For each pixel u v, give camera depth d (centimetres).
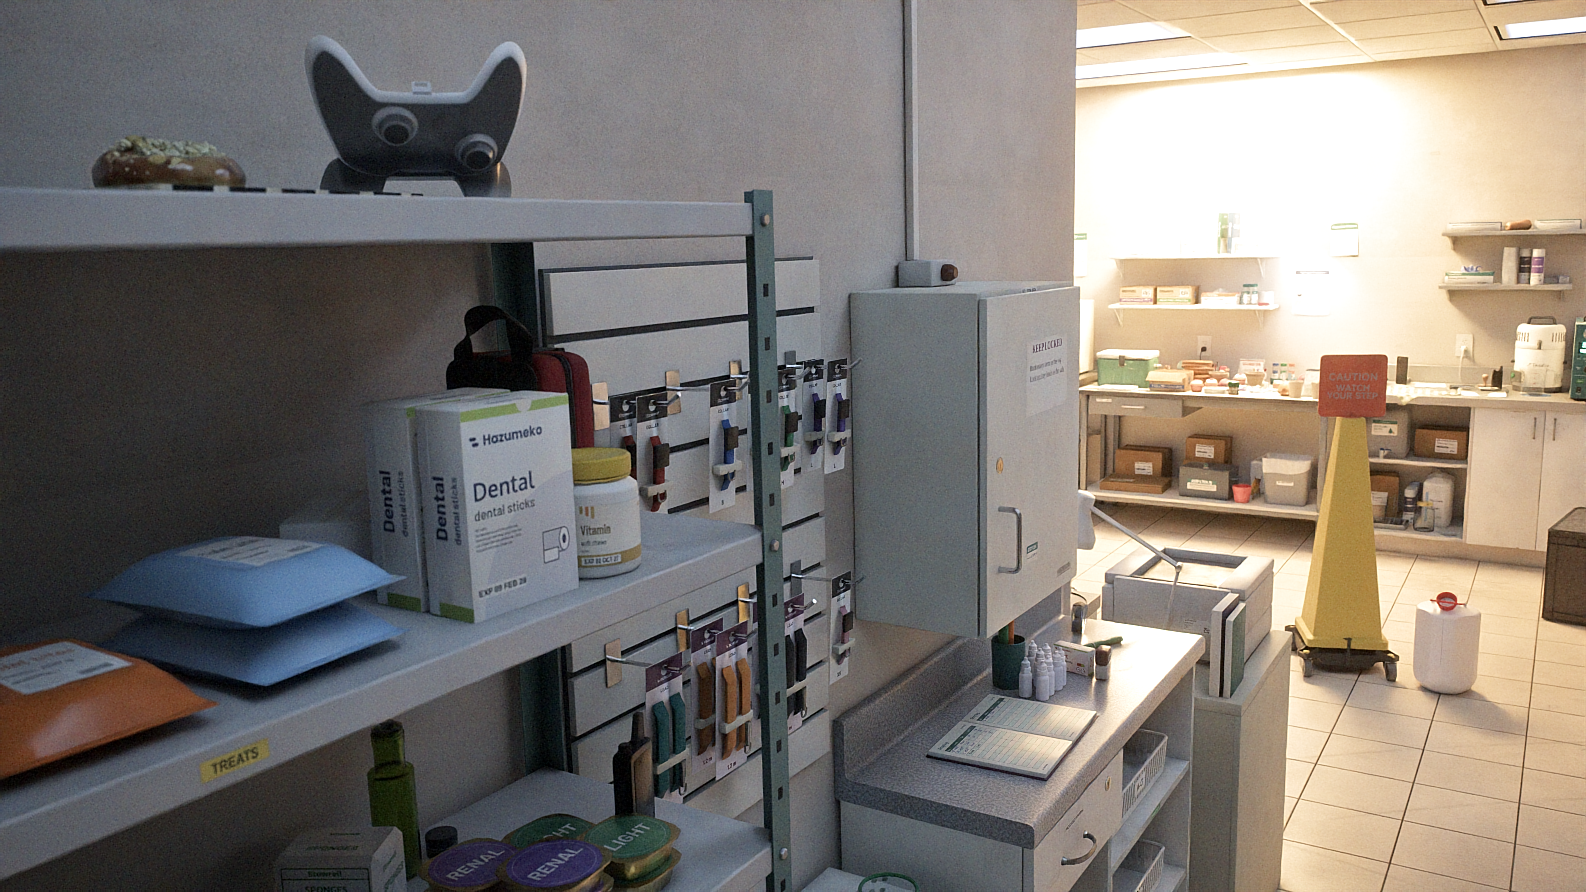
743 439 171.2
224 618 76.4
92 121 95.7
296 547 83.9
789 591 184.3
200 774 69.2
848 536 202.4
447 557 91.0
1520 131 664.5
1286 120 726.1
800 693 172.0
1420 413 709.3
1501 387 668.0
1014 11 245.6
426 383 125.4
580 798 133.0
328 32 112.9
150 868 103.8
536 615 92.3
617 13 146.1
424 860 120.3
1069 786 198.5
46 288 93.6
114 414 98.6
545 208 89.2
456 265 127.7
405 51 120.4
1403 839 363.0
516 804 131.9
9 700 67.1
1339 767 412.3
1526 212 668.7
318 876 106.1
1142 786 252.3
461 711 132.5
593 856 105.0
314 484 114.9
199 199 66.8
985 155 238.4
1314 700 471.5
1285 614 576.7
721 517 168.0
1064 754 208.8
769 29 173.2
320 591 79.8
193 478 104.7
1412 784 398.9
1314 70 714.0
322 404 115.1
